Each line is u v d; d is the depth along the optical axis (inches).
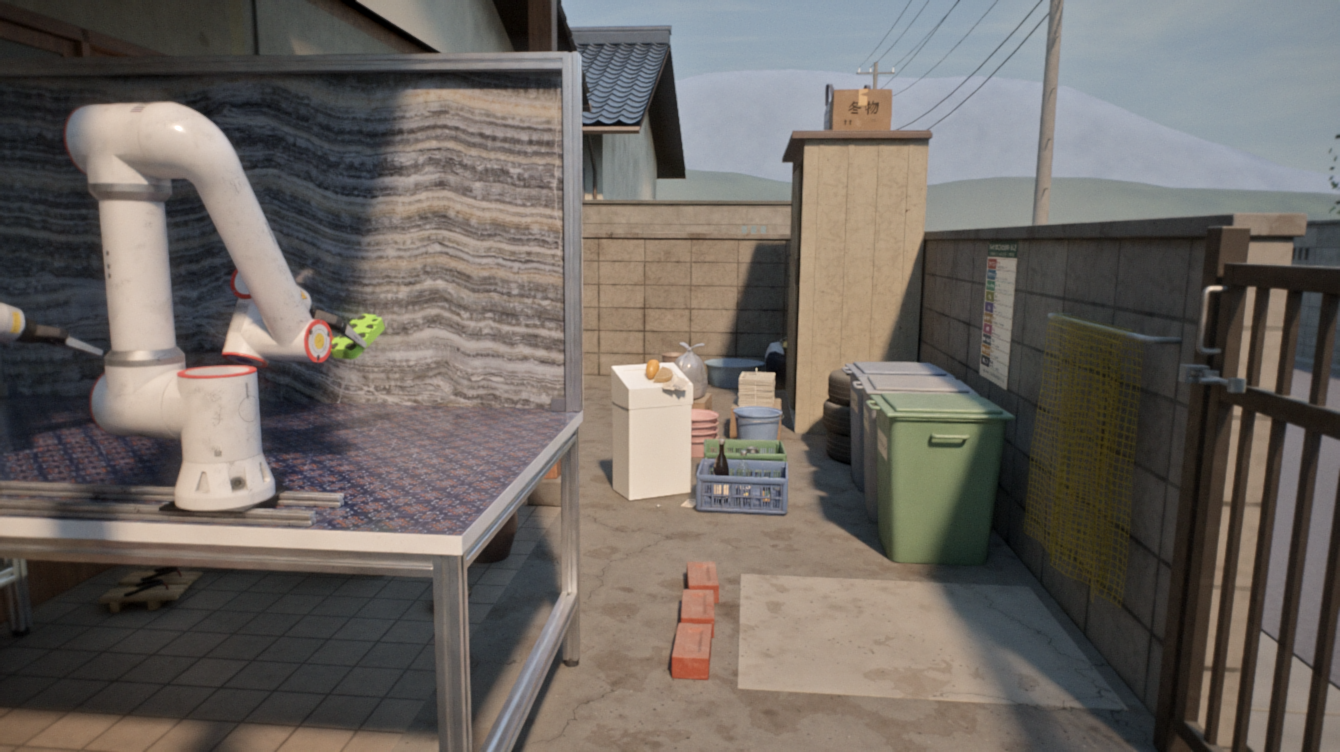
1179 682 76.02
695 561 126.05
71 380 96.85
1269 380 74.78
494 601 111.52
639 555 128.25
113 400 54.78
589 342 296.84
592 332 296.19
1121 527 93.87
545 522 142.85
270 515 53.90
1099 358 91.49
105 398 54.93
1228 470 76.30
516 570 122.03
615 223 396.93
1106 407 98.51
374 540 53.00
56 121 92.32
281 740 80.30
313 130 89.93
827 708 86.63
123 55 121.19
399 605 110.05
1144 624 87.99
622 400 154.50
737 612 108.85
